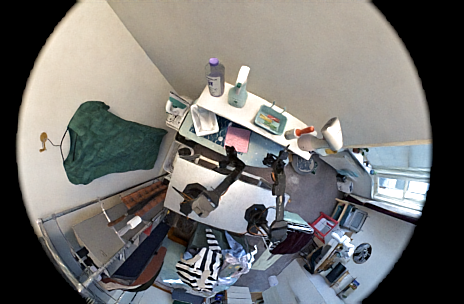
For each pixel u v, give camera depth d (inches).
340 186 65.11
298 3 3.07
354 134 13.64
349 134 14.86
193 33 11.49
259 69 15.11
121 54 12.97
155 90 31.05
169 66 23.51
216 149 36.40
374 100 5.49
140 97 26.43
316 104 15.14
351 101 9.11
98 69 10.04
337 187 70.18
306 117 20.46
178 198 34.48
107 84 14.15
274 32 7.75
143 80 24.00
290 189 69.82
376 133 8.39
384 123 5.74
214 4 6.05
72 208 8.56
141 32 11.23
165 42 14.37
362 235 28.97
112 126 18.00
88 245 6.21
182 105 33.77
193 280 25.19
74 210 8.93
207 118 36.20
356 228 38.41
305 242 37.76
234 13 6.92
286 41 8.17
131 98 23.33
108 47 8.98
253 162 36.39
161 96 35.65
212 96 22.98
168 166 64.71
